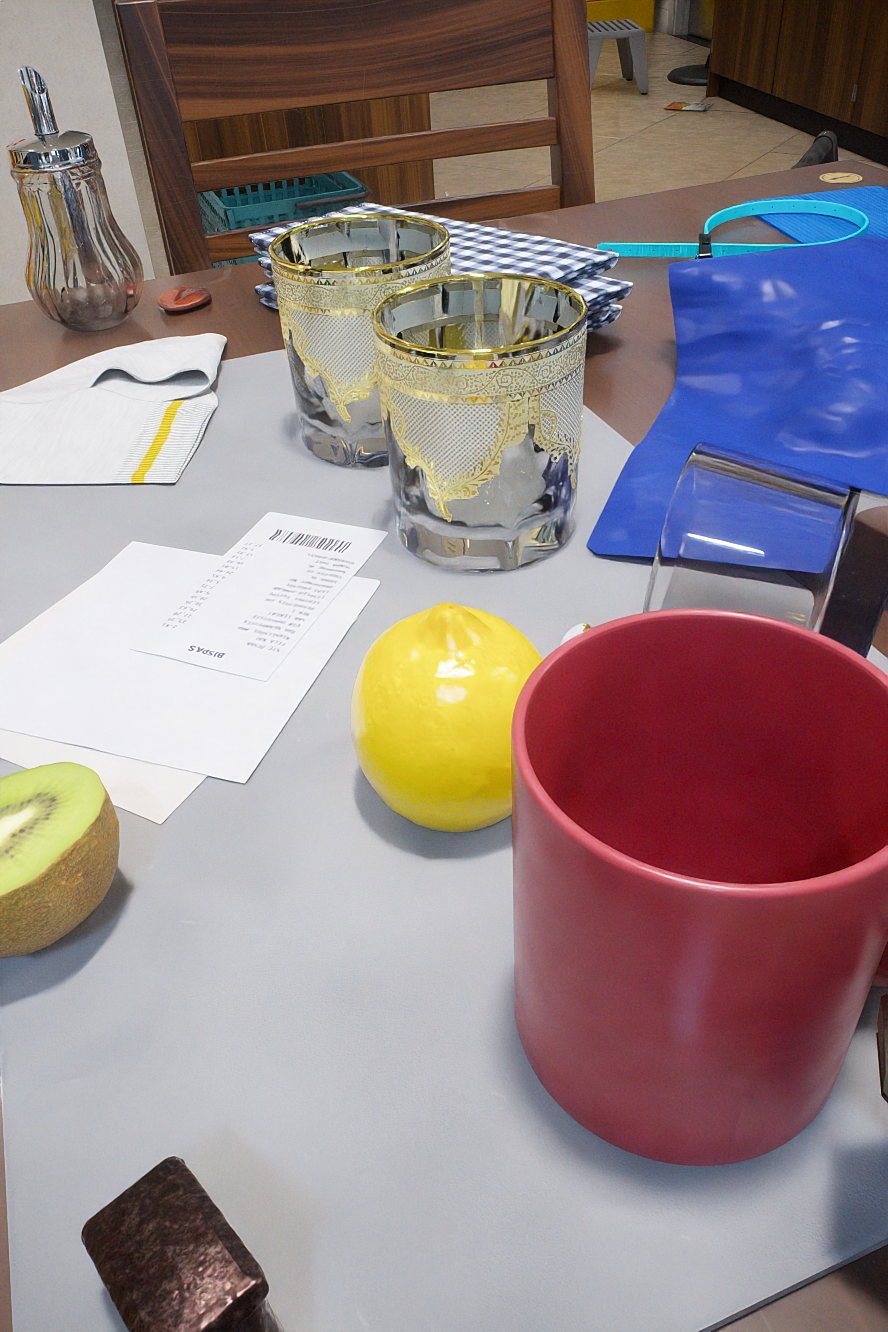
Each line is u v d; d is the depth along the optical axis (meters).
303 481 0.490
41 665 0.387
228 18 0.870
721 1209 0.224
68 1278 0.220
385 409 0.399
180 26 0.858
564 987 0.211
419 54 0.928
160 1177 0.207
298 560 0.434
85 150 0.611
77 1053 0.261
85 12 2.260
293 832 0.316
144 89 0.865
